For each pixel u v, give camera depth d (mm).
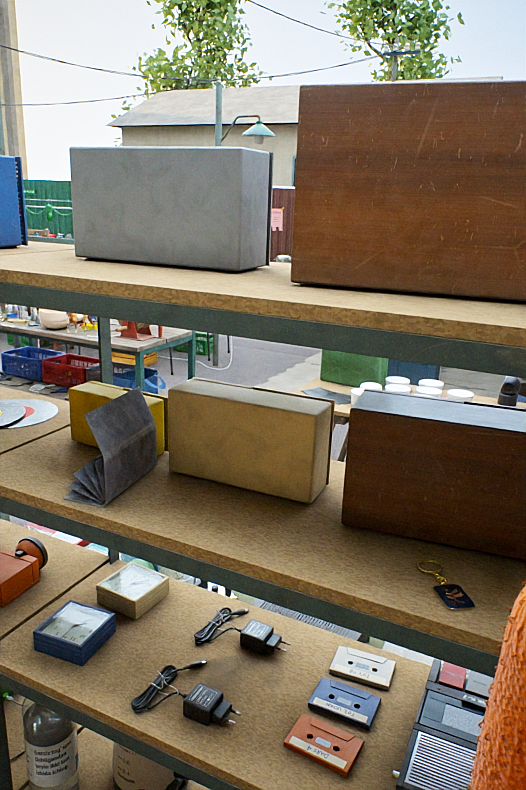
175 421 968
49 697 1023
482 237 673
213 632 1160
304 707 997
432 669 1008
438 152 665
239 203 825
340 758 898
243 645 1120
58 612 1138
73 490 915
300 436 883
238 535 827
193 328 713
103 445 867
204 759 899
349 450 820
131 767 1193
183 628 1168
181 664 1078
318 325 643
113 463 886
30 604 1219
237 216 830
